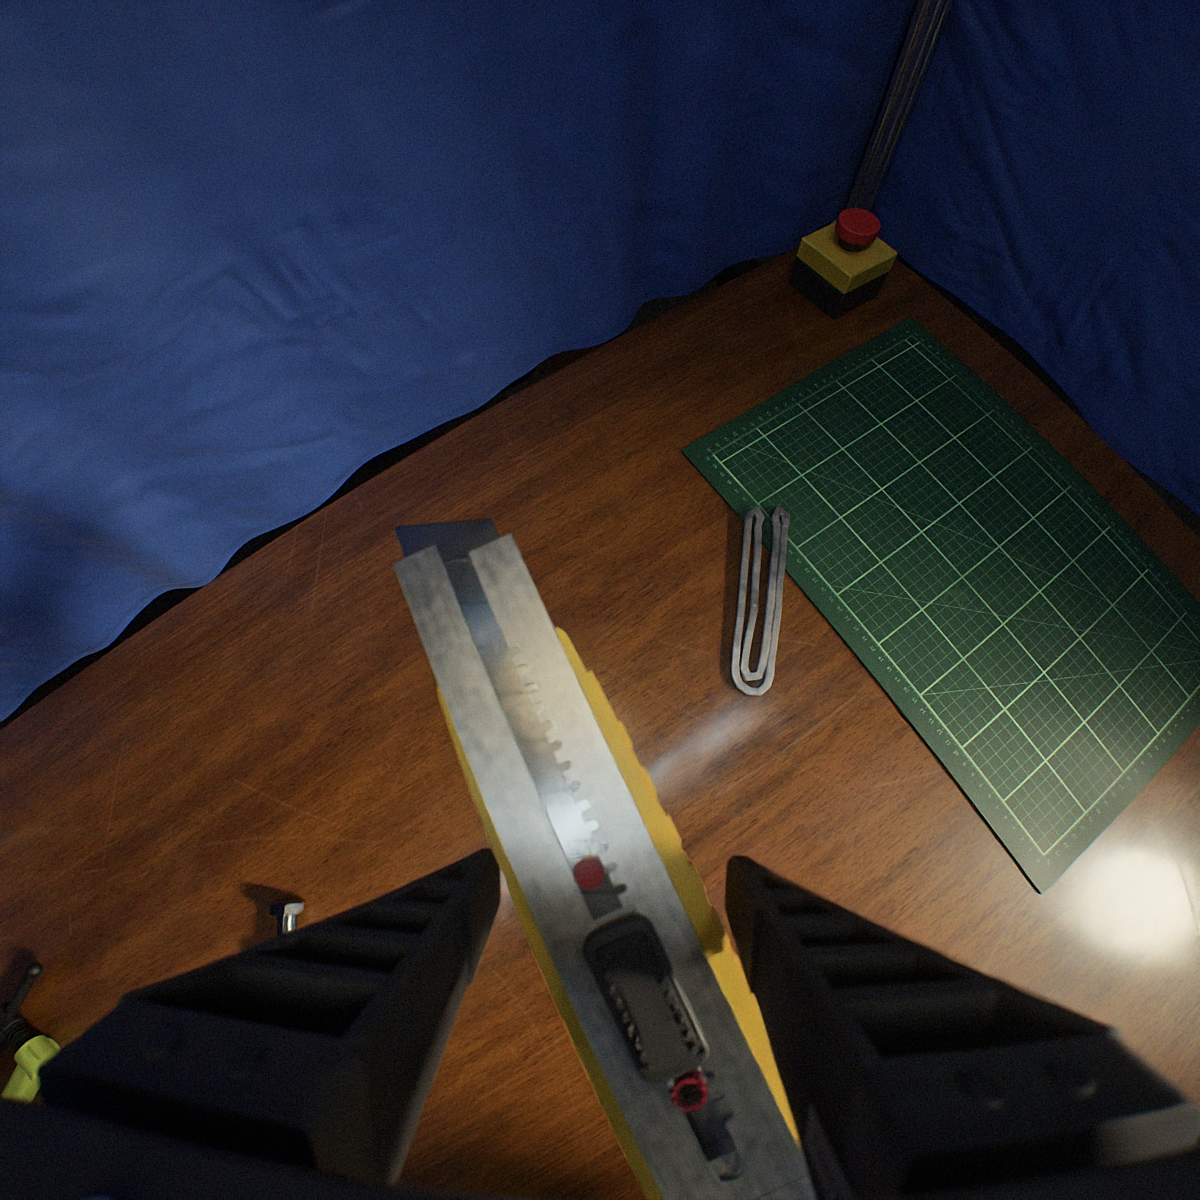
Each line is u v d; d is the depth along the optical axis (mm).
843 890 342
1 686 396
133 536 360
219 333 298
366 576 436
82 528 328
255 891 364
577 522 439
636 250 436
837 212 530
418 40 228
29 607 353
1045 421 444
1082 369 427
